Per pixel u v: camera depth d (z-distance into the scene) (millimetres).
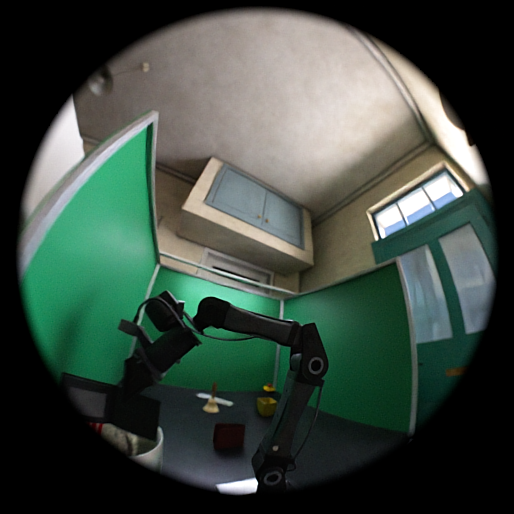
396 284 672
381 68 688
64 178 143
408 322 551
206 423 496
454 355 549
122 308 575
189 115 1290
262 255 1816
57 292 179
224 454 314
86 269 272
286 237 1802
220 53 802
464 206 725
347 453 298
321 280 1989
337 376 756
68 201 168
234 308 329
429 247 975
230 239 1612
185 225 1487
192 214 1338
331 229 2131
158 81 957
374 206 1616
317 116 1208
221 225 1431
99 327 373
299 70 886
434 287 864
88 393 157
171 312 303
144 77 896
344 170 1646
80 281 254
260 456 207
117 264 444
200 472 214
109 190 280
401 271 652
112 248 383
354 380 658
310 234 2085
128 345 750
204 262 1726
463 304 625
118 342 571
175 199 1813
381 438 331
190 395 767
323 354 304
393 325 612
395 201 1452
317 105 1120
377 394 518
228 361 1096
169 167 1858
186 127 1403
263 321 328
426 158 1075
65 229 178
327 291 1095
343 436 412
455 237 786
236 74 961
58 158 405
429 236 985
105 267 365
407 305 573
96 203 249
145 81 932
